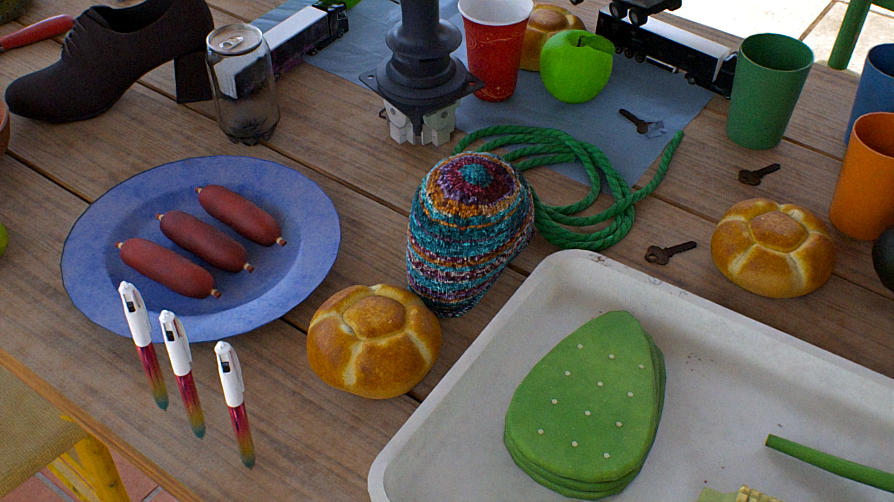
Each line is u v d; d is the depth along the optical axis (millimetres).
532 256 881
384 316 758
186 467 712
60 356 789
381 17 1191
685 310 804
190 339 780
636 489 698
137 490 1545
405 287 850
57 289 845
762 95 949
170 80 1087
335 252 855
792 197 946
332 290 847
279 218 908
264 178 935
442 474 706
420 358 748
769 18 2665
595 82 1010
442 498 691
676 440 729
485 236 781
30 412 1098
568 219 898
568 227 910
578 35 1024
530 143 1005
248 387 767
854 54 2532
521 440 689
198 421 705
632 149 999
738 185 959
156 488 1550
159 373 712
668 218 921
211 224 903
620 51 1128
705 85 1075
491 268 806
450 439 729
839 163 986
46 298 837
